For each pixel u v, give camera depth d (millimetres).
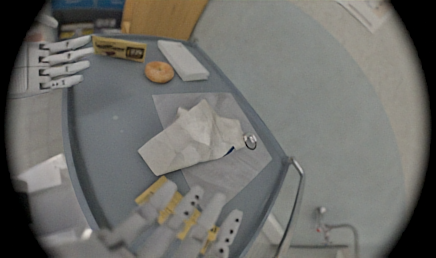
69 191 305
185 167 214
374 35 128
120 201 125
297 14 267
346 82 250
